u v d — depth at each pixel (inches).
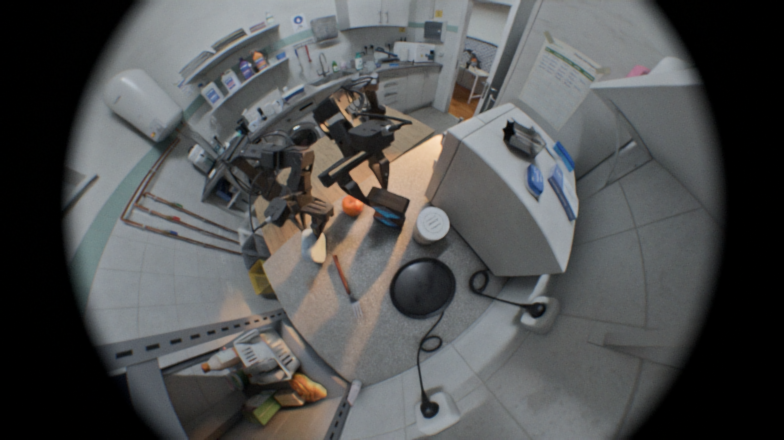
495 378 3.00
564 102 5.52
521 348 3.94
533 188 6.04
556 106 7.00
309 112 40.76
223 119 20.83
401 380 7.92
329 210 11.39
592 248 3.53
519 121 10.13
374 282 14.31
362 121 31.93
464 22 20.00
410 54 44.37
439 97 74.53
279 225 8.06
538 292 7.44
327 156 28.04
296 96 33.28
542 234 5.67
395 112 33.93
